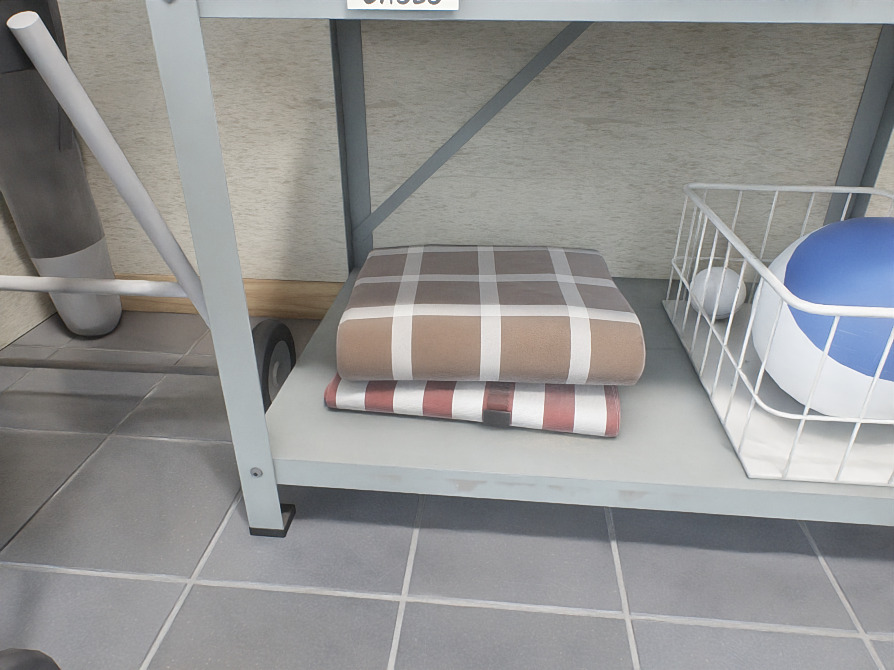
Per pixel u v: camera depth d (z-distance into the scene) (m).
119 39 0.872
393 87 0.869
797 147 0.857
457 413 0.615
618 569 0.591
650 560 0.599
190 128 0.437
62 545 0.611
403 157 0.913
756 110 0.840
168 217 0.992
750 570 0.589
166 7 0.401
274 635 0.526
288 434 0.608
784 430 0.609
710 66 0.820
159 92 0.901
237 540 0.618
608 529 0.635
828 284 0.541
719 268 0.798
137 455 0.733
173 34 0.408
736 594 0.565
